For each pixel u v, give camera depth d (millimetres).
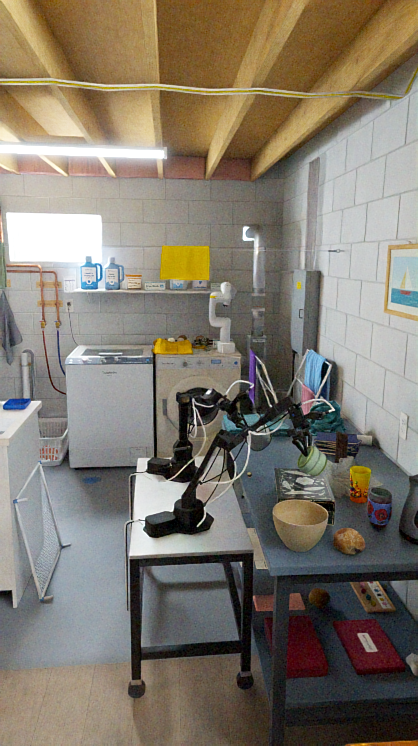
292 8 1465
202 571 2989
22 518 2683
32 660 2340
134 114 3279
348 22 1986
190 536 2144
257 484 2233
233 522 2260
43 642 2445
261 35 1893
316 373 3442
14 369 4937
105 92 2851
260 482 2254
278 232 4883
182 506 2207
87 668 2295
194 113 3236
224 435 2123
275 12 1654
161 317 4953
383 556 1713
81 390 4202
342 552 1727
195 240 4834
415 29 1609
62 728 2014
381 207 2636
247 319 5027
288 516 1826
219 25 2016
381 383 2643
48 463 4438
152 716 2065
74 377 4175
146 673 2269
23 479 2792
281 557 1697
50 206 4669
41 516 2979
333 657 2046
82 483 4115
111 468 4407
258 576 2544
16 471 2664
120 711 2086
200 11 1905
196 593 2796
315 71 2496
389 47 1791
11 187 4611
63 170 4369
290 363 4587
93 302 4872
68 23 2023
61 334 4911
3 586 2650
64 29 2076
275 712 1786
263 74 1983
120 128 3644
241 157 4639
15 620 2588
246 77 2245
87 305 4873
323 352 3616
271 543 1778
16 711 2087
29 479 2856
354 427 2999
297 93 2152
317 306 3715
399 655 2064
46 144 3243
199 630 2525
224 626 2554
